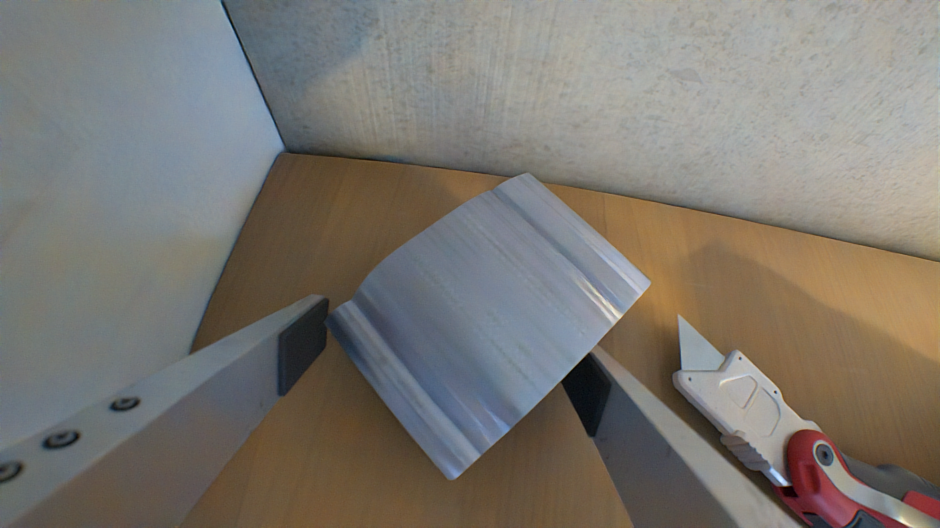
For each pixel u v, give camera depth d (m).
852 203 0.161
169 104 0.099
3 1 0.054
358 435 0.117
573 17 0.109
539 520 0.110
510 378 0.097
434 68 0.131
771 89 0.119
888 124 0.121
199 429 0.055
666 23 0.106
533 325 0.103
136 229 0.095
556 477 0.116
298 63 0.131
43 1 0.060
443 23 0.115
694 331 0.134
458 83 0.136
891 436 0.131
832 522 0.099
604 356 0.105
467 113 0.148
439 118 0.152
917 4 0.085
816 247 0.175
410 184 0.165
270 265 0.141
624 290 0.114
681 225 0.170
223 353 0.066
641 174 0.168
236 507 0.102
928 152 0.128
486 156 0.169
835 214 0.170
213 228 0.131
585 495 0.114
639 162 0.161
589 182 0.177
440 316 0.103
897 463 0.126
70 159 0.073
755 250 0.168
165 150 0.101
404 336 0.104
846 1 0.089
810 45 0.103
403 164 0.170
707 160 0.154
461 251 0.112
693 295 0.153
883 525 0.096
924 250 0.184
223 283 0.135
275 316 0.090
